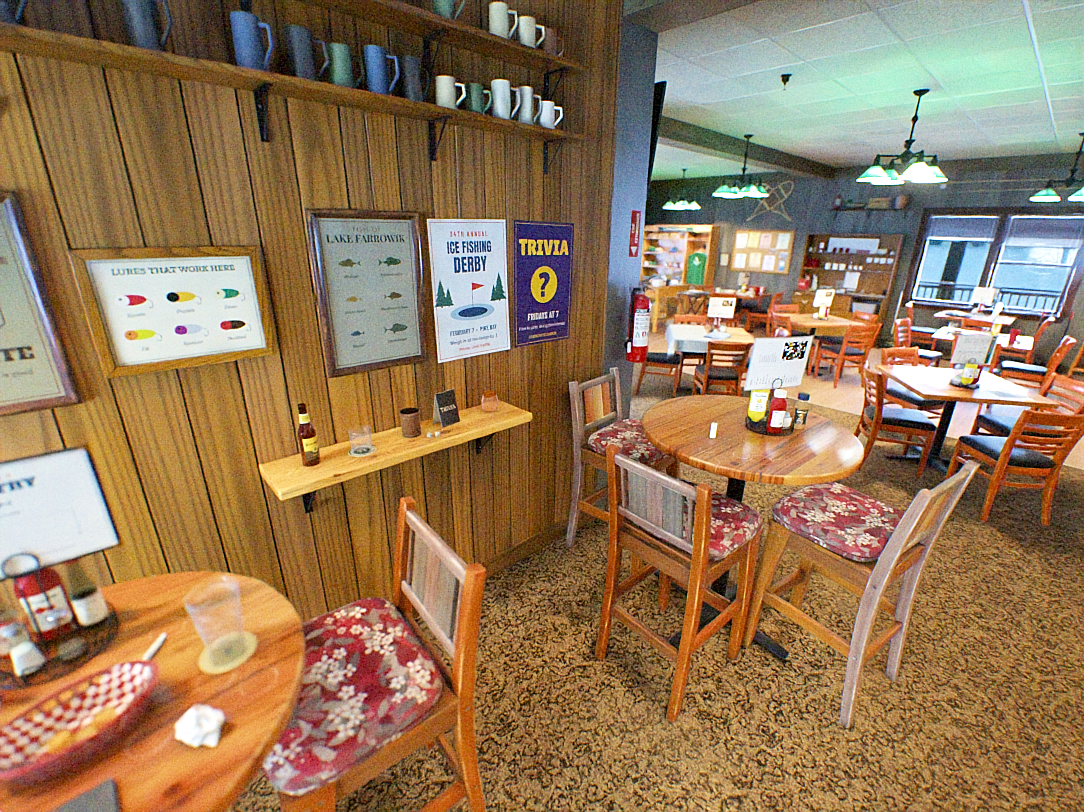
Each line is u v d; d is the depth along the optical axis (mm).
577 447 2708
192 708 806
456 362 2197
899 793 1666
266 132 1467
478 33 1699
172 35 1284
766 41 3107
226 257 1493
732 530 1823
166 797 701
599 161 2472
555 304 2522
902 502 3537
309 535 1929
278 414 1730
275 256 1593
